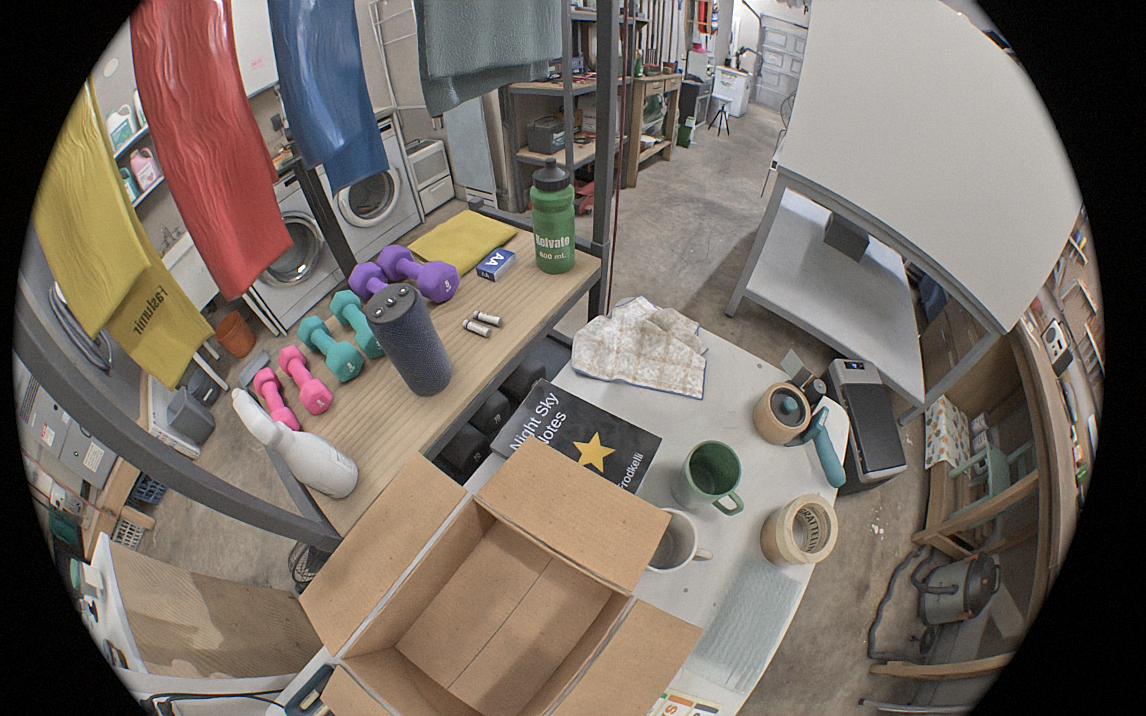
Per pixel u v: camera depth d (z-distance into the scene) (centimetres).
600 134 46.3
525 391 80.2
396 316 35.9
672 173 269.0
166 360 15.8
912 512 89.8
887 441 91.2
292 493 37.2
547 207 51.7
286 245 22.5
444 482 34.6
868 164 70.4
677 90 226.7
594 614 36.1
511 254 64.0
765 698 60.3
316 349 54.8
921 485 96.1
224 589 51.9
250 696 15.6
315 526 31.9
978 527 54.2
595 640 26.4
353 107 20.9
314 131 18.1
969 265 55.3
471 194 221.3
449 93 29.8
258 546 95.2
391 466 41.9
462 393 48.7
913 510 90.2
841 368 113.4
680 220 219.5
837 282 148.6
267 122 129.6
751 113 488.9
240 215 17.2
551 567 40.3
